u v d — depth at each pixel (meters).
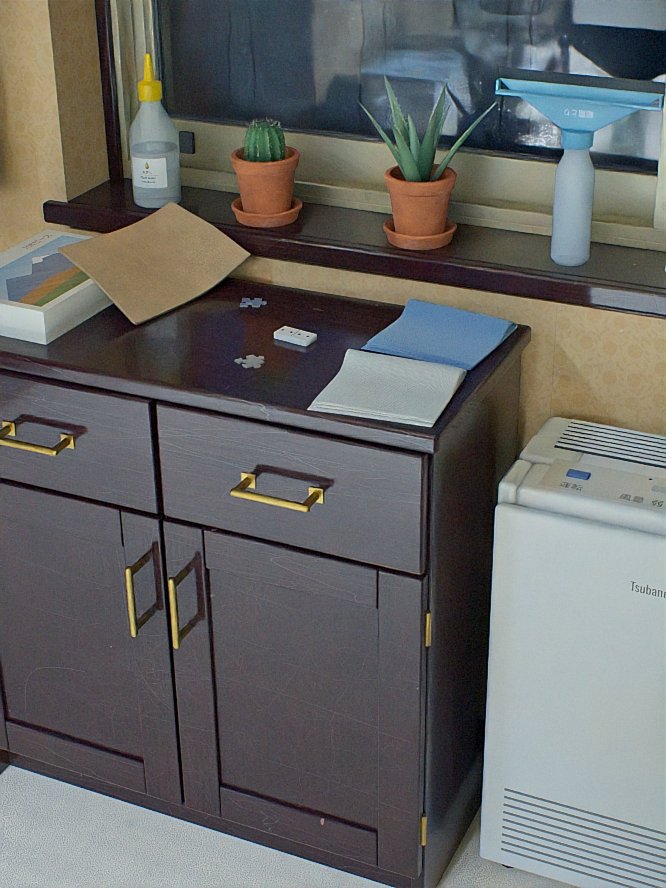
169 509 1.756
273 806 1.902
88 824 2.051
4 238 2.141
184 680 1.869
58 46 1.979
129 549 1.811
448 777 1.888
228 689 1.854
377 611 1.699
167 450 1.718
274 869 1.970
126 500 1.779
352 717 1.786
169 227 1.962
